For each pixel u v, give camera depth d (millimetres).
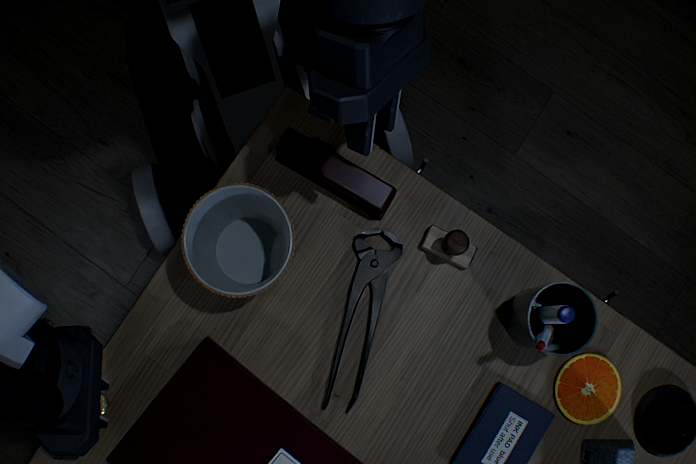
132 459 730
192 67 1418
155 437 734
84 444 638
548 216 1729
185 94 1570
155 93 1569
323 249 781
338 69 541
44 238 1689
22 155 1714
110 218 1700
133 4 1595
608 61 1787
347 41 520
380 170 794
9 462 1615
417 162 1737
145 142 1726
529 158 1747
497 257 785
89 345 669
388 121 629
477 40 1783
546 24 1795
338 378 763
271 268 773
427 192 792
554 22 1796
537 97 1768
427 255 783
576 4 1805
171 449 733
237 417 739
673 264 1723
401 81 574
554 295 770
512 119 1758
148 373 758
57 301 1670
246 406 741
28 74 1741
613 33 1798
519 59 1780
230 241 776
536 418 749
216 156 1146
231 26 1045
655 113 1773
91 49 1754
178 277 773
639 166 1753
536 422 749
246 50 1085
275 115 799
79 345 645
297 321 770
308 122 799
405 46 560
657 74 1787
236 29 1052
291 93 803
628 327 779
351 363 766
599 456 722
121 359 759
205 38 1046
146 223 1508
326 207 787
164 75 1575
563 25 1796
